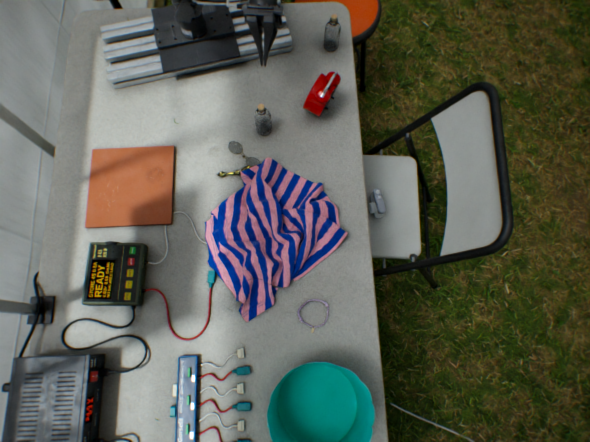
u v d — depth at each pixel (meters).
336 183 0.953
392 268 1.163
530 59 1.906
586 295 1.610
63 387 0.768
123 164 0.959
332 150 0.976
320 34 1.066
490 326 1.567
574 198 1.720
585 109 1.833
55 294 0.888
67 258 0.909
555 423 1.485
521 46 1.926
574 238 1.673
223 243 0.896
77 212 0.938
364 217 0.930
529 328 1.578
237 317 0.872
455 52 1.920
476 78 1.881
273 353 0.851
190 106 1.011
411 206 1.241
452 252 0.988
